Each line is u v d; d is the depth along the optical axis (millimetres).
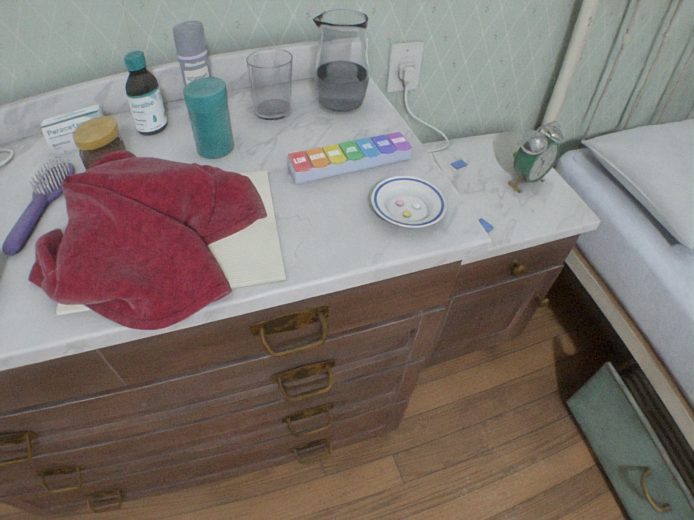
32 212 553
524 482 1179
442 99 1027
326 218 587
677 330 871
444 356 1242
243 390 716
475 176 1007
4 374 476
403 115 1029
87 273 463
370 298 612
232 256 534
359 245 559
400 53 893
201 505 1110
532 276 1052
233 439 858
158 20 689
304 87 811
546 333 1512
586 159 1139
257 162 659
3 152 677
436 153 987
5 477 699
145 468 839
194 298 485
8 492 755
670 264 902
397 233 574
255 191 589
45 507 896
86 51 678
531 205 953
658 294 912
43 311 473
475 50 946
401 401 991
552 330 1520
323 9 776
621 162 1008
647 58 1112
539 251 969
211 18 721
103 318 473
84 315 474
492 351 1461
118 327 467
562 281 1667
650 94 1237
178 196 535
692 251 933
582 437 1264
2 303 476
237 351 605
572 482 1173
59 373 512
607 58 1073
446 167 955
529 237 888
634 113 1285
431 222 562
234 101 773
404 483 1179
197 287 489
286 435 930
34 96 670
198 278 491
